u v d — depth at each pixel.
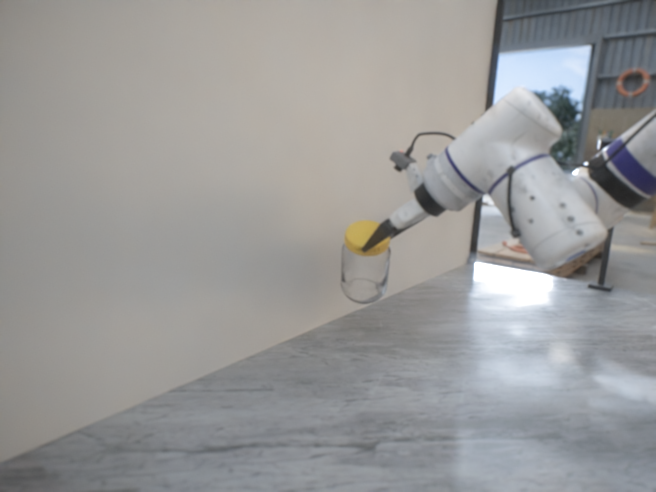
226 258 0.751
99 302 0.593
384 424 0.638
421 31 1.141
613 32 11.206
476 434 0.625
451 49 1.289
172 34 0.617
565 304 1.221
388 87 1.061
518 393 0.741
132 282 0.625
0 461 0.531
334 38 0.883
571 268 4.282
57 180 0.532
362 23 0.945
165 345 0.683
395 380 0.764
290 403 0.680
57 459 0.542
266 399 0.689
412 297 1.220
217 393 0.700
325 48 0.866
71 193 0.546
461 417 0.664
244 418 0.638
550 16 12.017
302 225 0.891
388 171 1.119
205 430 0.607
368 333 0.960
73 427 0.592
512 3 12.560
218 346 0.767
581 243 0.594
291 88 0.811
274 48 0.765
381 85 1.036
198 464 0.542
